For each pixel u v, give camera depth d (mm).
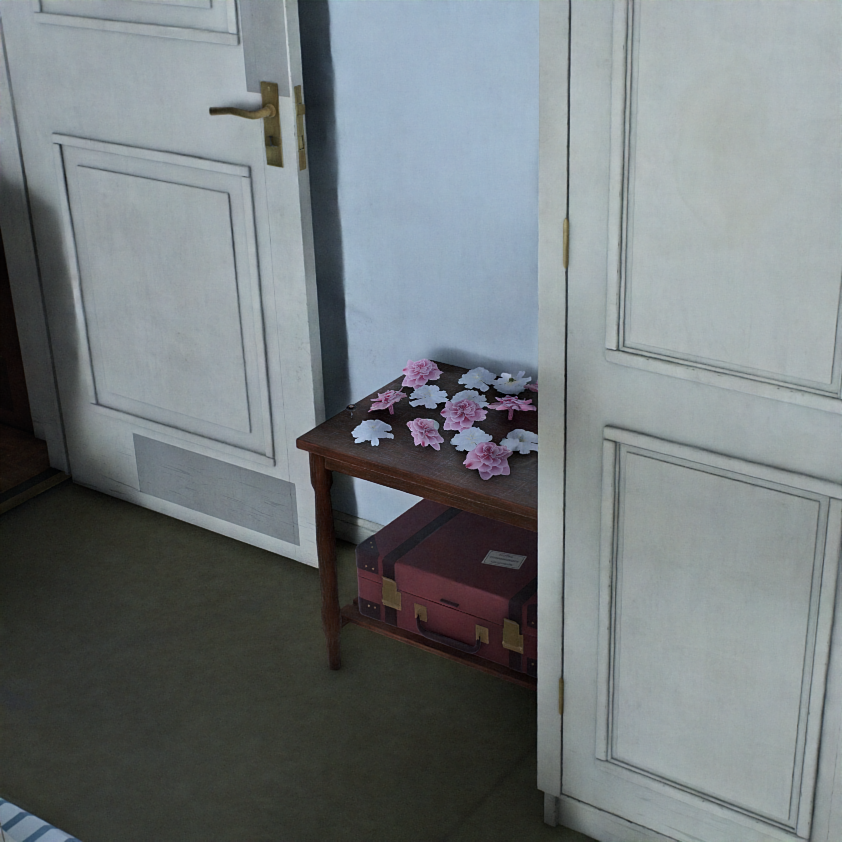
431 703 2824
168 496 3487
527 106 2691
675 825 2303
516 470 2569
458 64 2742
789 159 1777
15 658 3005
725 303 1901
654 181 1894
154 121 3042
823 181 1763
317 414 3106
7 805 1267
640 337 1996
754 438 1956
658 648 2183
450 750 2693
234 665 2959
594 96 1901
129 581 3265
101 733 2770
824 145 1746
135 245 3210
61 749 2730
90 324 3412
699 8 1771
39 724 2801
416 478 2572
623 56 1844
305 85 2971
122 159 3141
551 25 1898
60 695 2884
